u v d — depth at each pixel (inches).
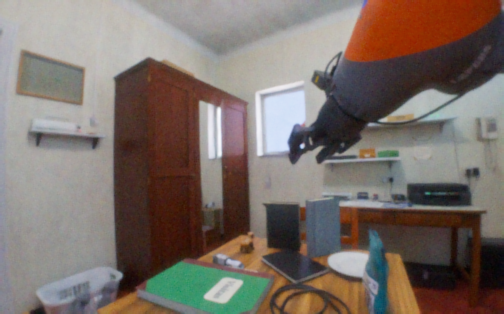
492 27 5.76
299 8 91.23
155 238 63.72
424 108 75.89
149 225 62.42
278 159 108.55
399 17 6.68
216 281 23.12
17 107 52.27
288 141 15.25
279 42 109.38
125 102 71.56
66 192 62.40
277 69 109.78
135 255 66.48
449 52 6.47
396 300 19.10
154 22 92.81
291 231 34.41
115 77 75.12
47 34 58.08
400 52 7.35
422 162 76.13
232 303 19.02
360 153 80.13
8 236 49.13
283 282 24.37
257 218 114.27
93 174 69.73
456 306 51.65
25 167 53.66
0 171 48.50
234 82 124.46
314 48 99.43
